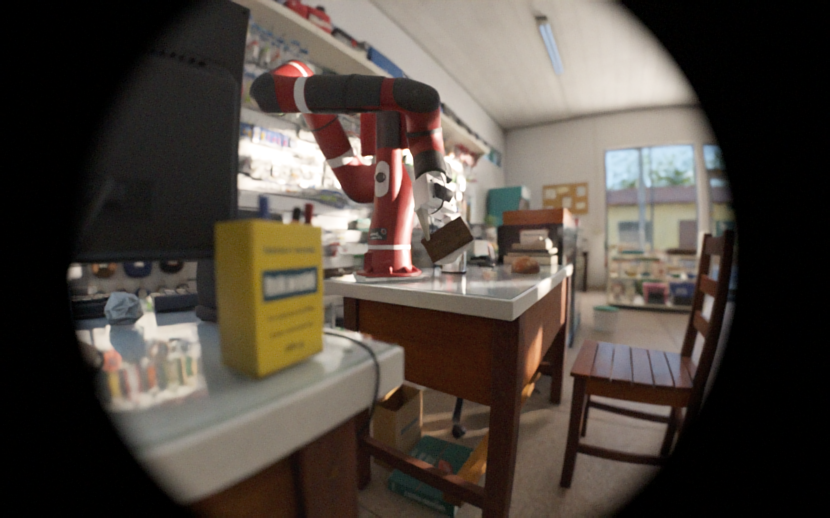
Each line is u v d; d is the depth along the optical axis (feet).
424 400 5.204
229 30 0.939
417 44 11.210
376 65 7.879
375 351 0.973
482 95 15.548
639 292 16.032
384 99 2.063
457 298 2.073
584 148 17.542
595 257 17.481
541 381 5.812
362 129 3.223
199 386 0.684
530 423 4.373
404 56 10.525
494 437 2.167
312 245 0.864
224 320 0.759
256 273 0.699
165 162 0.751
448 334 2.426
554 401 4.929
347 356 0.927
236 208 1.019
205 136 0.835
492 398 2.174
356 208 8.563
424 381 2.582
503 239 5.908
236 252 0.718
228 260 0.737
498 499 2.144
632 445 3.535
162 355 0.863
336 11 7.754
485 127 17.447
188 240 0.831
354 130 8.254
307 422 0.683
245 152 5.916
